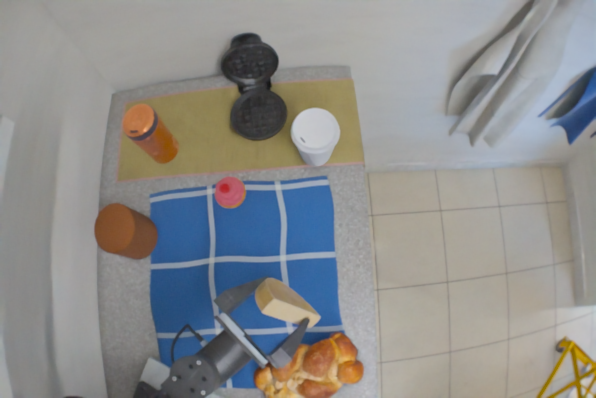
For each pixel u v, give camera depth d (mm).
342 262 799
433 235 1709
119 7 624
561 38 607
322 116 733
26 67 524
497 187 1745
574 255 1632
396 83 1021
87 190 800
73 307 689
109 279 807
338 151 851
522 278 1639
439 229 1713
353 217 818
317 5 701
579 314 1567
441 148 1527
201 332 776
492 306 1619
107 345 773
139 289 800
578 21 612
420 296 1651
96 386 711
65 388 584
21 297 512
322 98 881
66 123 700
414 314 1634
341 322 770
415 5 689
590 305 1432
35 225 584
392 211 1741
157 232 826
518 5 628
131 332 779
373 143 1461
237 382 749
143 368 760
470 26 739
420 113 1209
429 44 829
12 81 486
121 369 760
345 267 796
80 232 758
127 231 702
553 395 1273
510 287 1633
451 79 987
